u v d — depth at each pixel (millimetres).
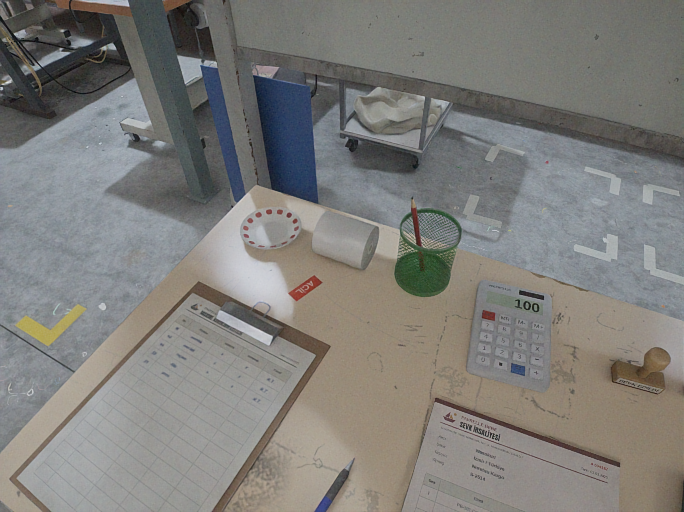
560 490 424
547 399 498
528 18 440
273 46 605
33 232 1821
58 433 473
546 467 440
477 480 434
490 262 647
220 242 686
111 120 2468
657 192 1940
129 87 2761
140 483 437
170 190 1998
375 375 525
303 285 622
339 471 449
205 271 644
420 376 523
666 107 435
